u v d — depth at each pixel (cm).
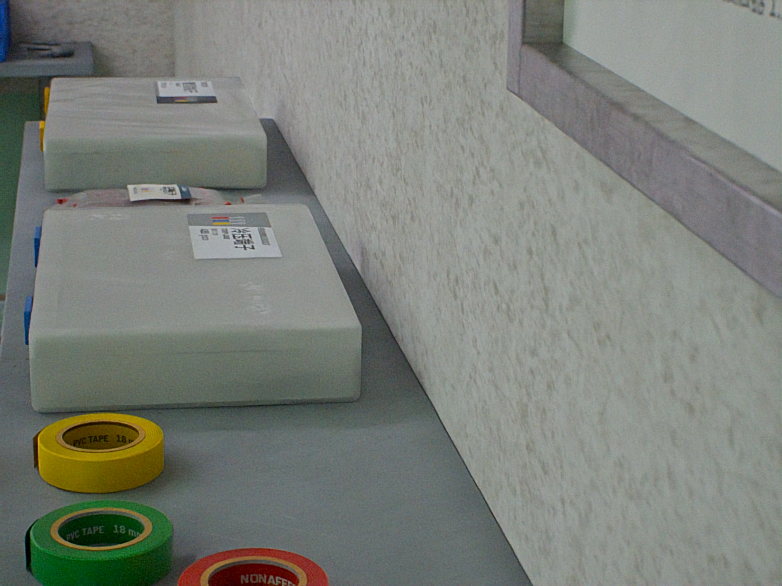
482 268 83.9
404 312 104.8
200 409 95.3
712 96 50.4
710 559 54.2
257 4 183.5
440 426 93.7
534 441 75.2
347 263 123.2
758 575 50.3
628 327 61.7
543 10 65.2
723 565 53.1
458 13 87.4
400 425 93.7
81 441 88.3
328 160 134.7
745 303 50.7
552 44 65.1
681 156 48.3
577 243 67.7
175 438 91.2
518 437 78.0
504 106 78.6
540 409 74.0
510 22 66.8
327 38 133.2
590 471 66.9
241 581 73.8
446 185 91.6
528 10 65.1
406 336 104.4
